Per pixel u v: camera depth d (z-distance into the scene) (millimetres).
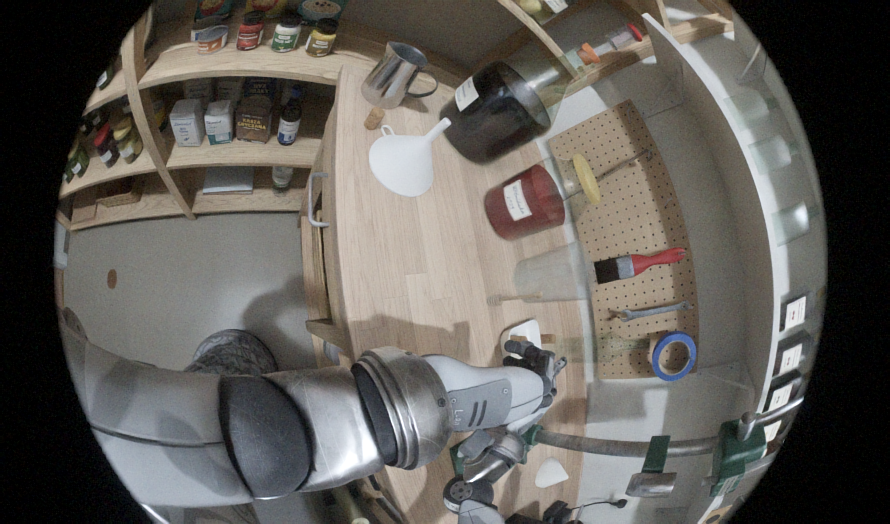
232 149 503
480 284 430
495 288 453
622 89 392
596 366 520
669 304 365
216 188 683
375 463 69
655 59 279
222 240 782
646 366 397
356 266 299
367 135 348
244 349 585
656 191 377
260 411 56
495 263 469
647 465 159
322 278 745
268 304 878
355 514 434
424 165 347
